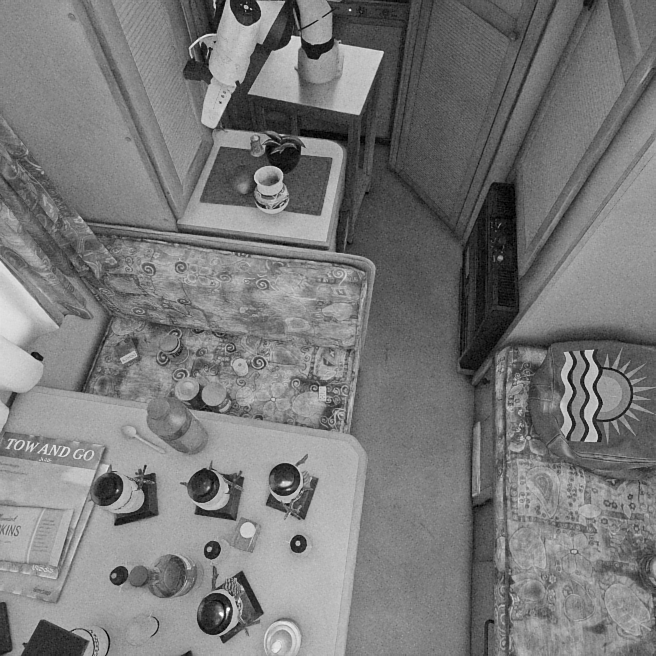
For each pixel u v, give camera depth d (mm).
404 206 2478
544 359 1510
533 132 1583
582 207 1157
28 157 1021
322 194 1440
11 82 1001
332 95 1743
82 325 1548
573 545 1297
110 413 1240
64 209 1165
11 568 1063
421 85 2065
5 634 1001
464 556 1703
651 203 1012
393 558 1702
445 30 1796
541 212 1412
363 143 2702
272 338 1608
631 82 960
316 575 1060
